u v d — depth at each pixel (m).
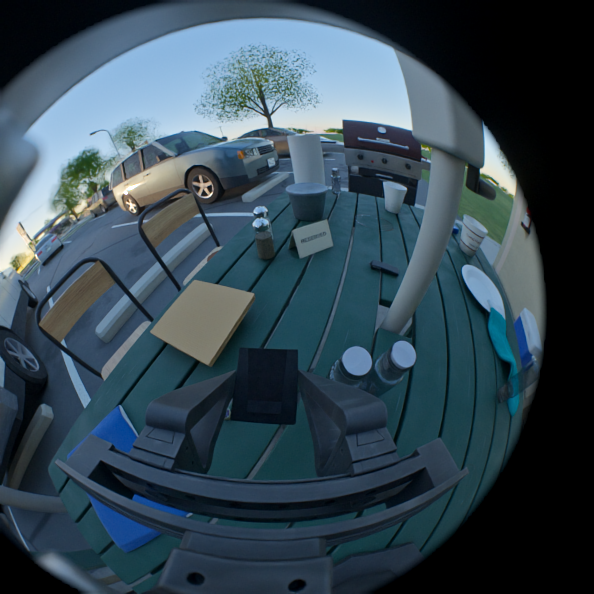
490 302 0.116
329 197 0.534
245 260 0.400
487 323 0.118
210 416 0.104
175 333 0.272
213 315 0.274
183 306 0.305
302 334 0.254
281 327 0.272
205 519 0.127
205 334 0.256
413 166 0.656
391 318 0.213
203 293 0.312
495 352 0.085
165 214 0.770
